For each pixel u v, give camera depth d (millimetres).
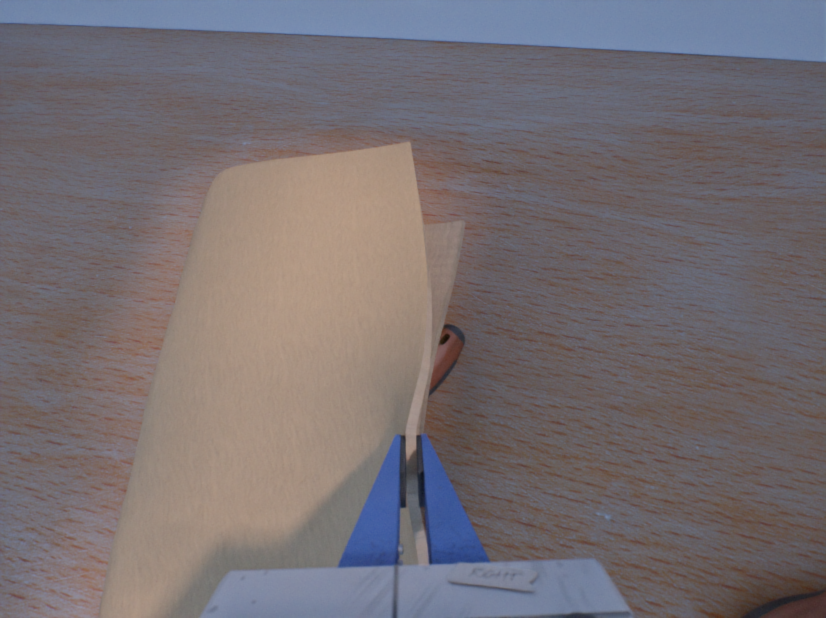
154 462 237
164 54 465
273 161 329
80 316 342
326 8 422
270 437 228
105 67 467
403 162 312
